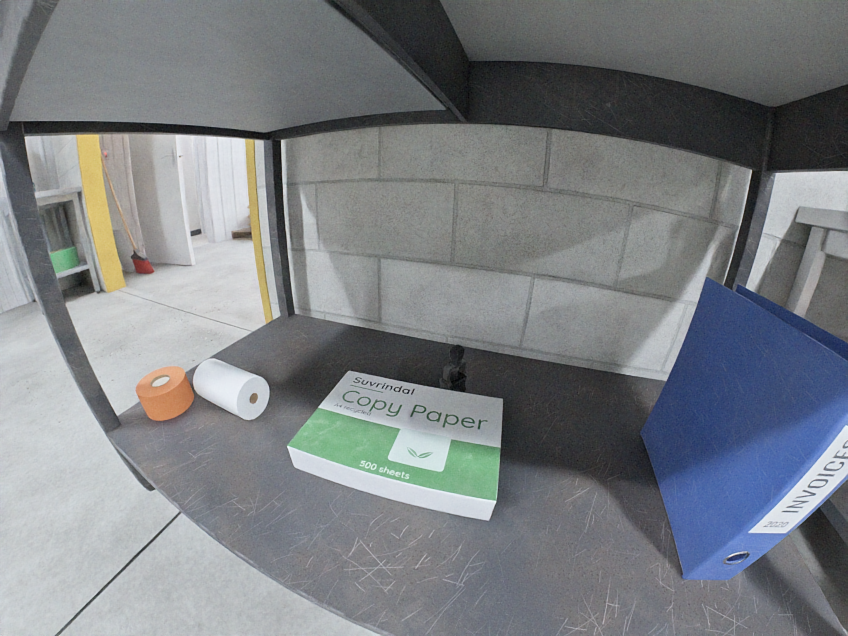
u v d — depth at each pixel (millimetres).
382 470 364
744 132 352
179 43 172
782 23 141
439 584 267
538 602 240
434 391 525
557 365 701
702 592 203
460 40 404
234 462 399
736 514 192
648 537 289
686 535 255
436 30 301
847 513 207
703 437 288
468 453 395
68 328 319
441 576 276
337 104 460
